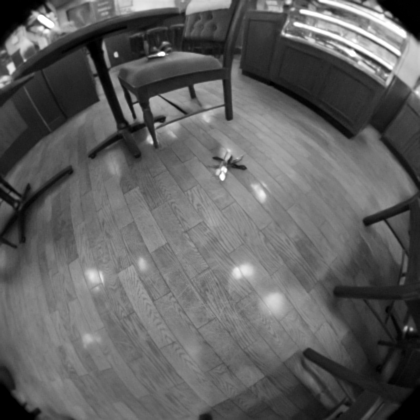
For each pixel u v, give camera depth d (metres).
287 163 0.723
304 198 0.633
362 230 0.568
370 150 0.919
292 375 0.319
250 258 0.519
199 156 0.719
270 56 0.962
